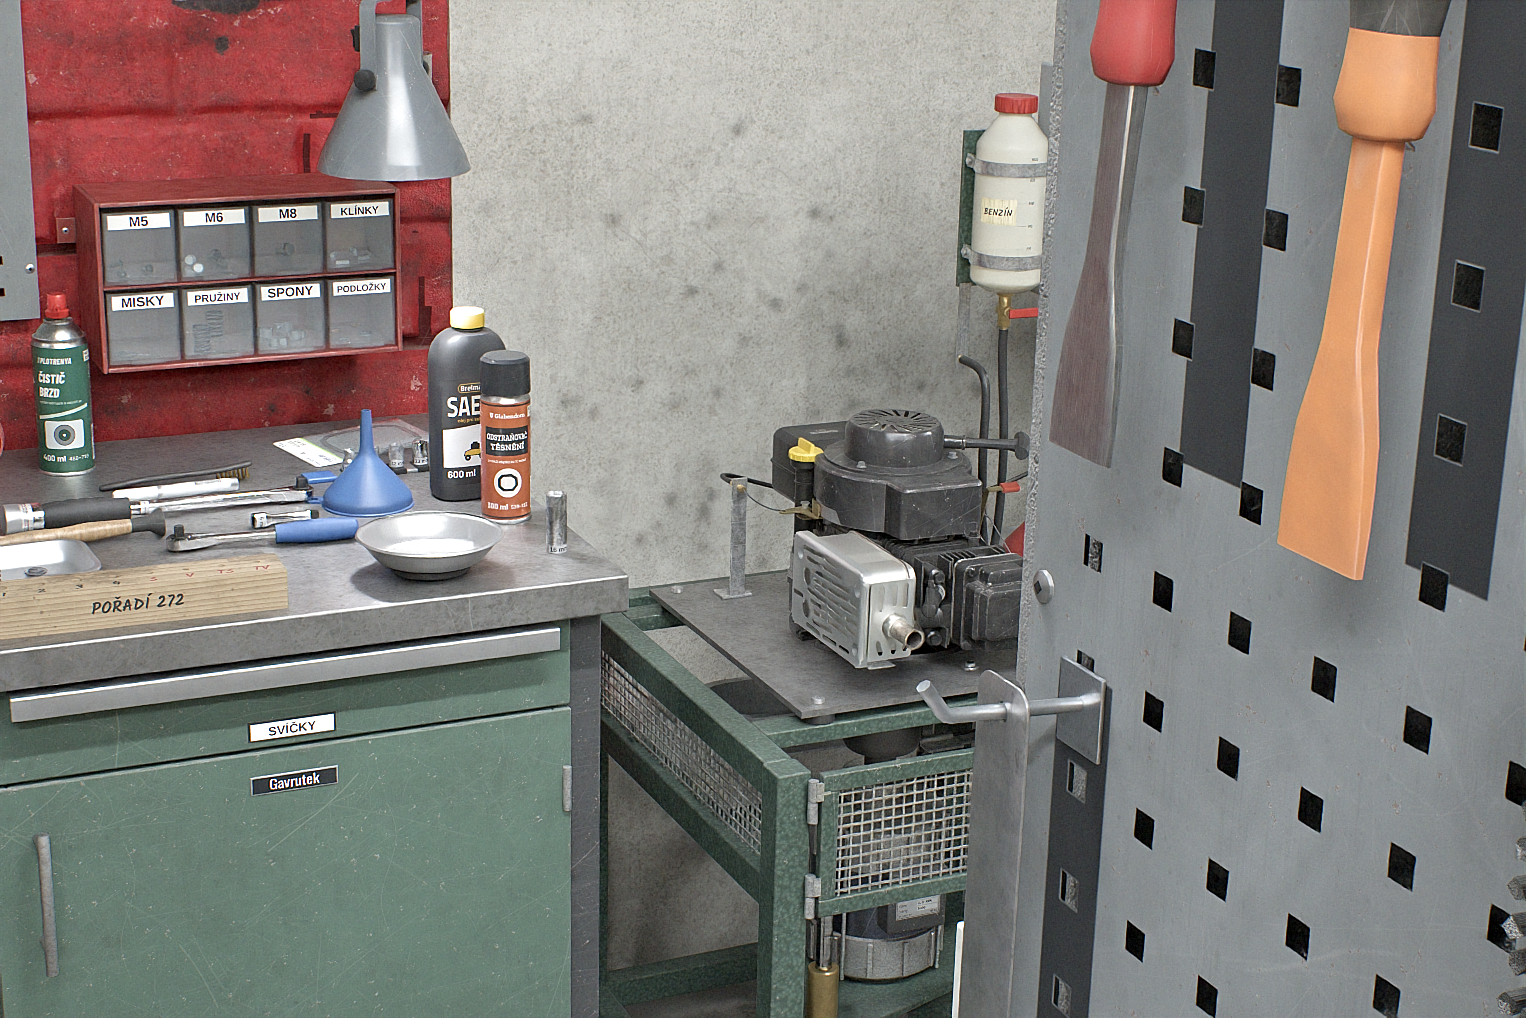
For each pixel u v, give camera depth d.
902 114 3.298
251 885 2.461
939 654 2.809
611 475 3.266
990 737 0.747
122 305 2.779
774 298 3.295
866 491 2.773
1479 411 0.574
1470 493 0.579
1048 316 0.747
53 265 2.878
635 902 3.476
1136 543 0.715
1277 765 0.663
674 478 3.308
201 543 2.542
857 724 2.670
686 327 3.251
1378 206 0.542
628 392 3.241
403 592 2.435
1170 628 0.704
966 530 2.779
